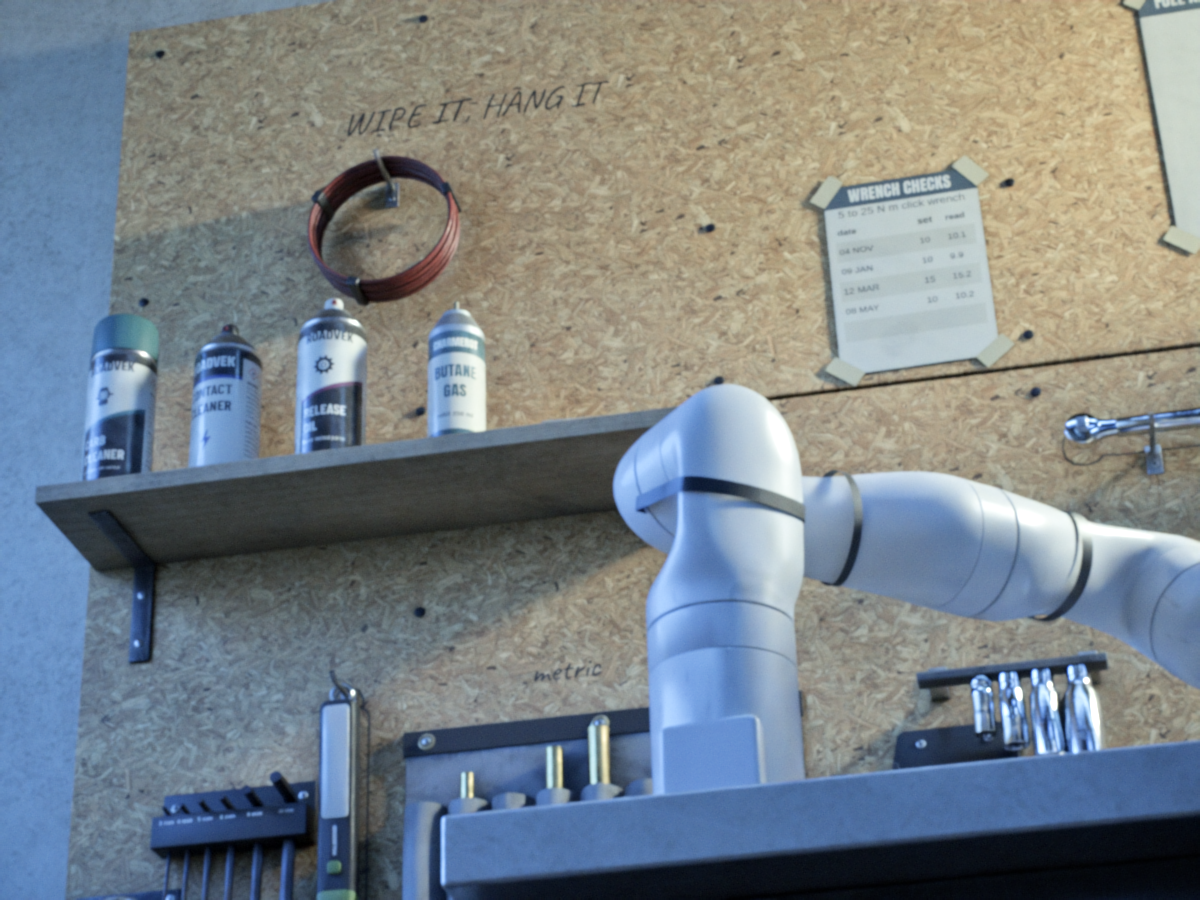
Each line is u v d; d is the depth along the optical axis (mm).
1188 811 1247
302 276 2542
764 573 1560
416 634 2331
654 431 1627
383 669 2322
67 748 2389
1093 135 2436
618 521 2344
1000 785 1272
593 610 2307
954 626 2231
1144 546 1834
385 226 2550
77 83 2764
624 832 1300
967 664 2212
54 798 2368
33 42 2804
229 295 2549
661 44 2587
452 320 2346
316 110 2636
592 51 2601
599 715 2252
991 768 1277
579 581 2324
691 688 1520
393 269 2524
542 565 2339
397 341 2484
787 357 2389
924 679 2140
